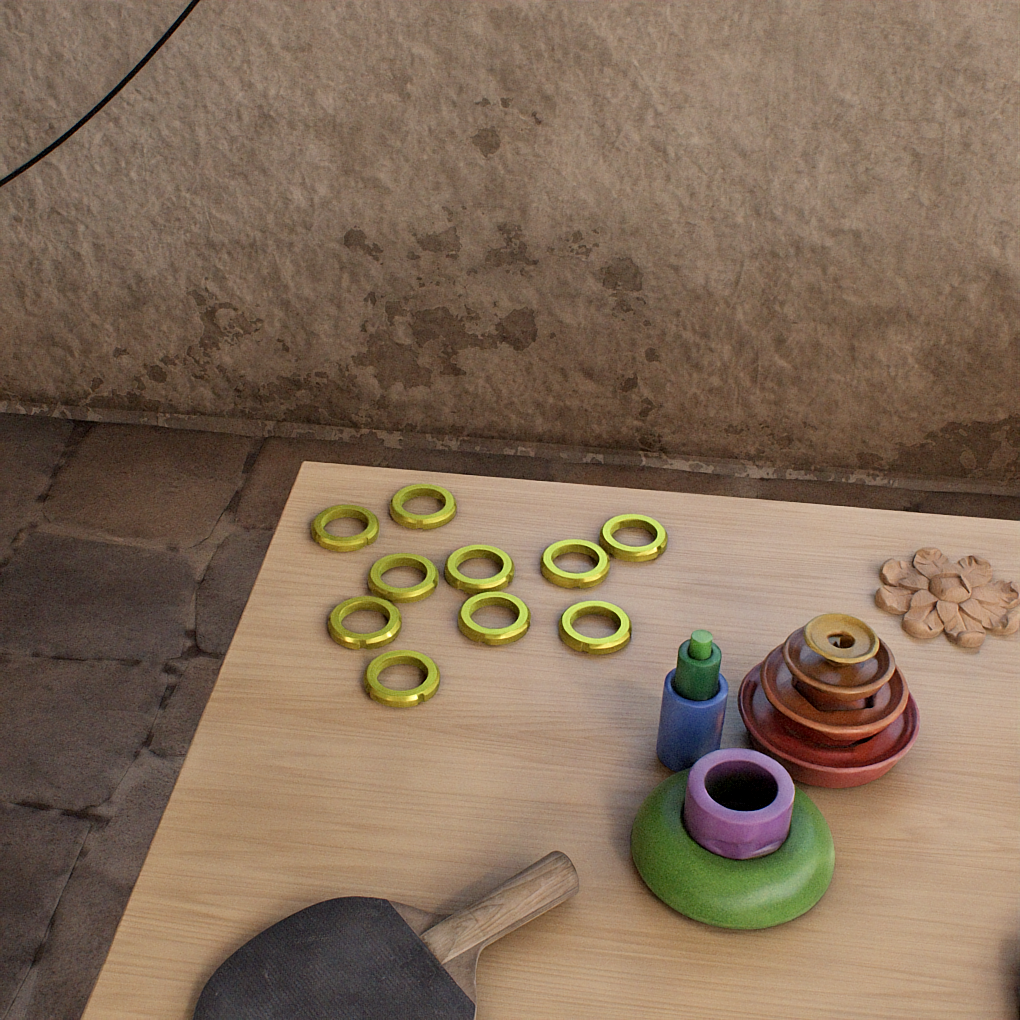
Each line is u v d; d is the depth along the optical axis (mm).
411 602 1308
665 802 1090
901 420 2655
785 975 1020
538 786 1147
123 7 2405
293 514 1401
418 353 2692
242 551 2537
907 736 1150
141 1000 997
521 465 2741
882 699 1148
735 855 1051
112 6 2406
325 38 2395
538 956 1028
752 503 1426
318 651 1258
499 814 1125
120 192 2583
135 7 2403
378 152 2490
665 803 1089
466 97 2421
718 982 1015
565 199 2498
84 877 2008
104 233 2630
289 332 2698
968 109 2341
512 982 1012
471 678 1236
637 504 1422
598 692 1226
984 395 2610
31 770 2150
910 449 2685
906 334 2562
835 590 1330
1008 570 1356
